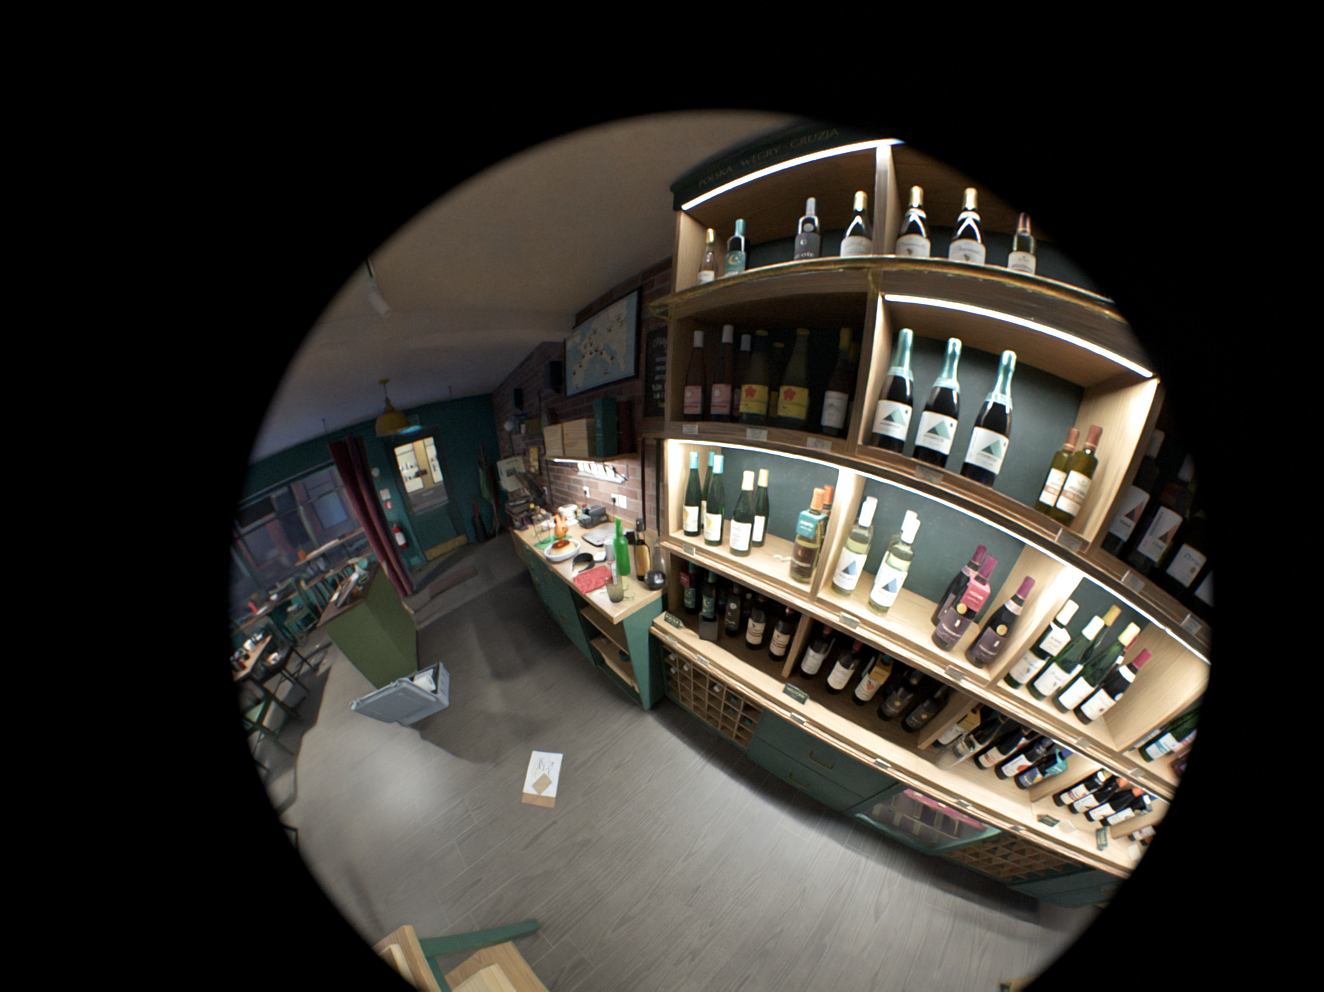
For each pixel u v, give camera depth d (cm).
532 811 99.3
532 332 100.9
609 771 128.7
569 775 121.8
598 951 51.0
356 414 104.3
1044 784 44.4
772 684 100.4
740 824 111.3
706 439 73.0
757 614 102.5
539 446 223.3
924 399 54.0
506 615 224.1
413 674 130.5
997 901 48.6
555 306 93.7
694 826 109.3
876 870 84.3
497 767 113.2
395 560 194.2
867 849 94.7
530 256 44.2
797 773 112.5
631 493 161.4
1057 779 39.9
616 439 125.9
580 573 129.1
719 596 118.8
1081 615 42.2
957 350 29.7
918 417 58.1
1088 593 39.0
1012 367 23.7
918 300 25.9
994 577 62.4
